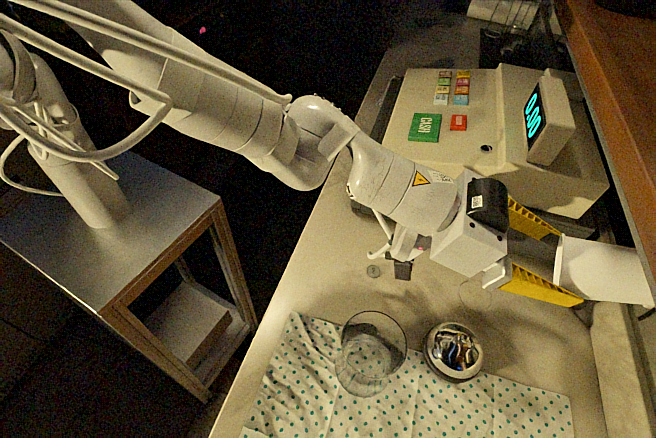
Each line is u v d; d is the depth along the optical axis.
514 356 0.495
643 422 0.387
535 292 0.369
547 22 1.155
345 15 2.905
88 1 0.200
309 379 0.463
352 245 0.610
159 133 1.584
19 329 1.265
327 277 0.566
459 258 0.371
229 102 0.270
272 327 0.508
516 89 0.625
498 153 0.523
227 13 1.873
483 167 0.511
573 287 0.373
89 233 0.681
